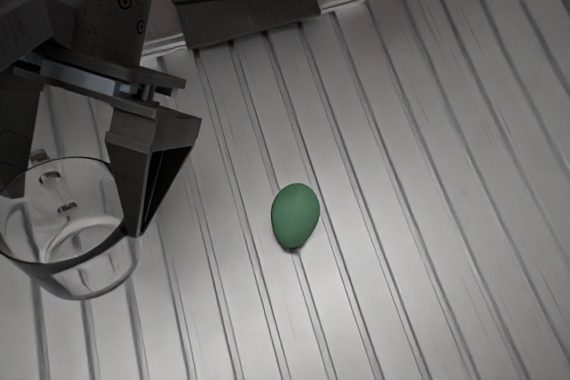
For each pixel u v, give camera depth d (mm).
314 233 643
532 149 674
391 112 695
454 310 611
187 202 659
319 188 663
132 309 629
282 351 610
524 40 726
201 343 603
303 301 616
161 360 599
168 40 714
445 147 677
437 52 723
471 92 702
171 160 340
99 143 696
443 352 597
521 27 732
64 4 268
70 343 607
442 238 639
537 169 666
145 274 630
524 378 599
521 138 680
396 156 675
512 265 627
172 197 661
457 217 647
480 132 683
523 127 684
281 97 705
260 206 655
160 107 287
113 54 292
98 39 285
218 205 657
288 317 611
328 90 708
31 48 240
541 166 667
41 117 700
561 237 637
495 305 614
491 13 741
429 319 608
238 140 686
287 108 713
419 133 690
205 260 634
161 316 614
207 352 600
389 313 611
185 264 633
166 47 714
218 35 707
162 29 742
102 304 620
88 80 274
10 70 324
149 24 759
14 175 354
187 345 615
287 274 627
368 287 621
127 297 623
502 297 615
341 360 595
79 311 618
